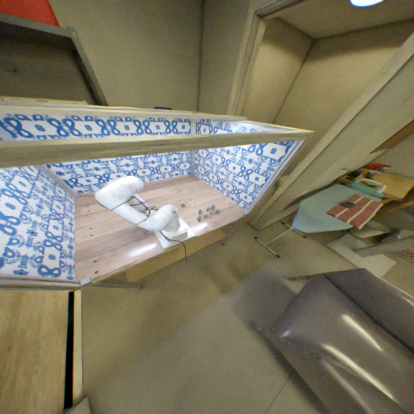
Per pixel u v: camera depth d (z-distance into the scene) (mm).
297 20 1303
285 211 1512
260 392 748
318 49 1628
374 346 622
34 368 757
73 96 1063
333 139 770
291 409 713
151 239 698
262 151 635
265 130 552
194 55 1215
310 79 1797
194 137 240
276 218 1628
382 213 1460
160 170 1139
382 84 564
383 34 1274
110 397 702
